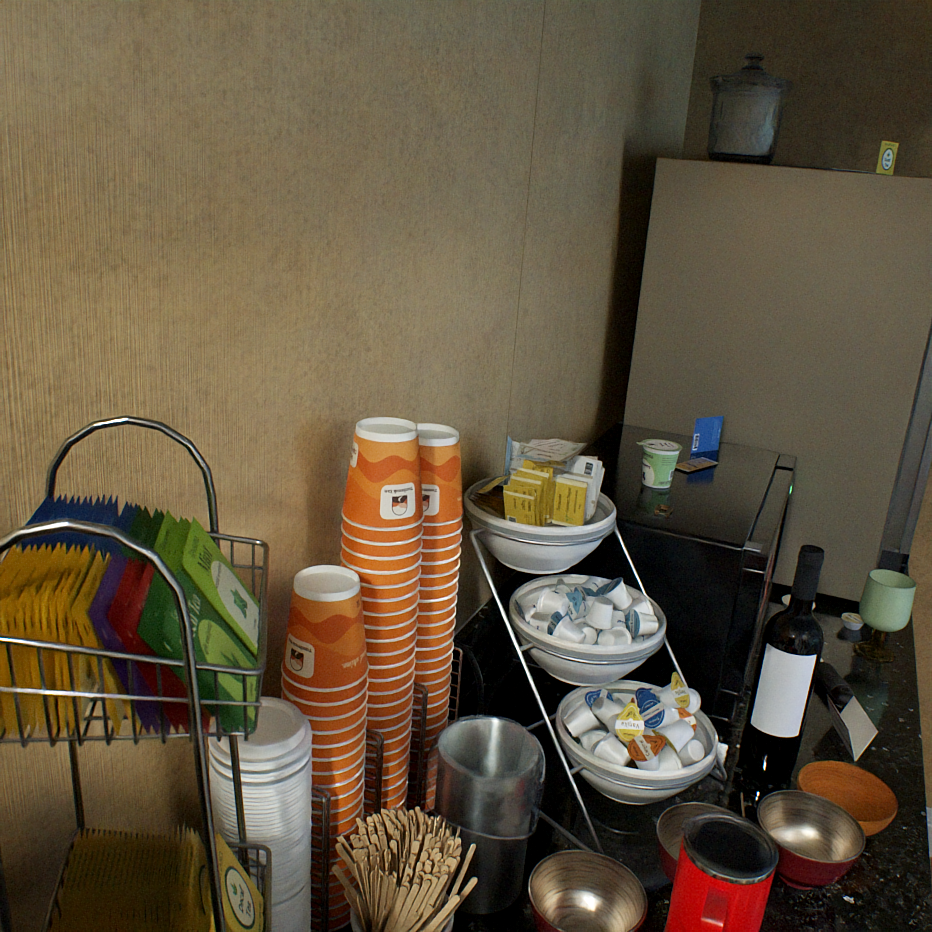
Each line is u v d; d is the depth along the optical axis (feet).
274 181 2.356
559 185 4.471
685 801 3.727
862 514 5.376
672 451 4.557
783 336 5.309
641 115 5.678
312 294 2.630
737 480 4.866
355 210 2.757
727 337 5.450
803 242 5.127
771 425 5.473
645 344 5.676
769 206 5.154
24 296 1.702
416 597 2.875
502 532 3.640
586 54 4.470
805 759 4.052
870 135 6.438
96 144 1.788
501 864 3.025
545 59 3.970
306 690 2.545
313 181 2.520
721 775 3.908
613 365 6.243
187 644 1.280
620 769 3.374
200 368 2.230
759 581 3.980
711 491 4.663
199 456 1.724
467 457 4.025
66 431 1.867
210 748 2.319
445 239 3.385
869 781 3.690
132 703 1.325
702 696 4.241
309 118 2.442
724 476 4.918
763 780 3.890
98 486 1.983
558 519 3.840
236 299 2.308
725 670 4.158
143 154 1.912
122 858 1.826
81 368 1.872
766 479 4.917
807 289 5.184
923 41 6.136
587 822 3.369
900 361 5.069
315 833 2.695
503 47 3.529
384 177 2.879
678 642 4.222
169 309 2.085
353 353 2.917
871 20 6.238
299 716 2.396
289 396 2.622
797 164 6.699
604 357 5.967
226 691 1.394
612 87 4.986
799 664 3.681
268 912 1.848
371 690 2.875
